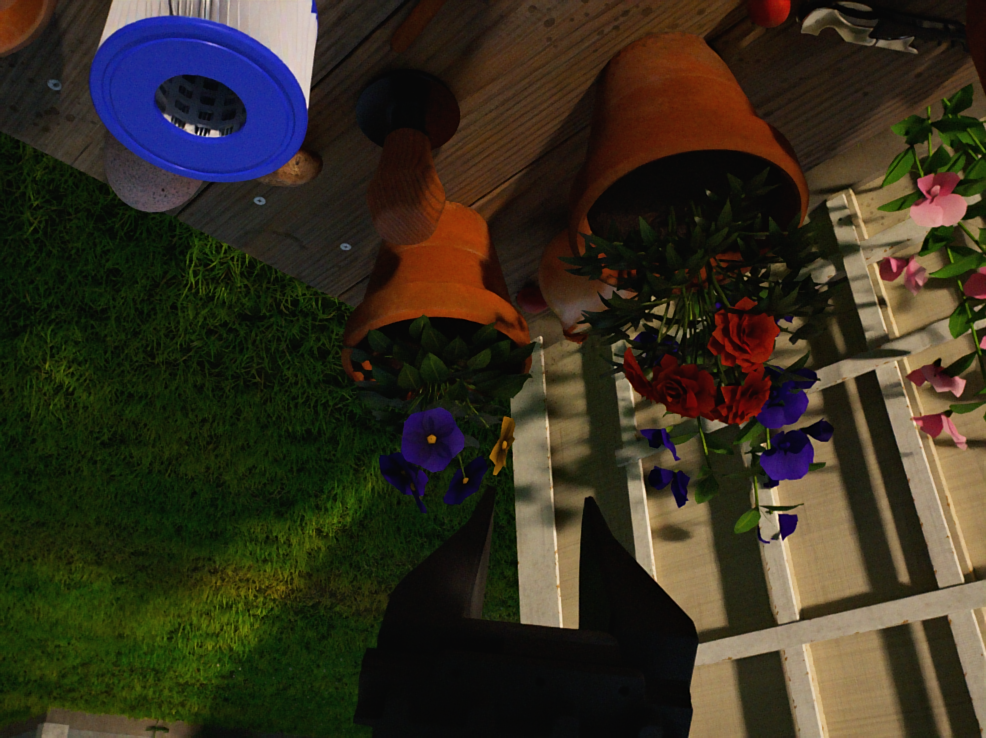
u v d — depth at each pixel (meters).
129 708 5.959
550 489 1.749
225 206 0.623
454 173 0.602
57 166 1.568
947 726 1.142
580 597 0.285
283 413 2.414
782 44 0.518
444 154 0.586
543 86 0.539
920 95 0.555
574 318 0.631
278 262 0.679
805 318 1.509
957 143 1.361
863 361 1.348
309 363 2.173
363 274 0.696
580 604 0.284
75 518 2.949
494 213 0.638
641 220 0.408
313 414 2.445
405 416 0.566
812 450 1.261
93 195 1.631
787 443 1.173
